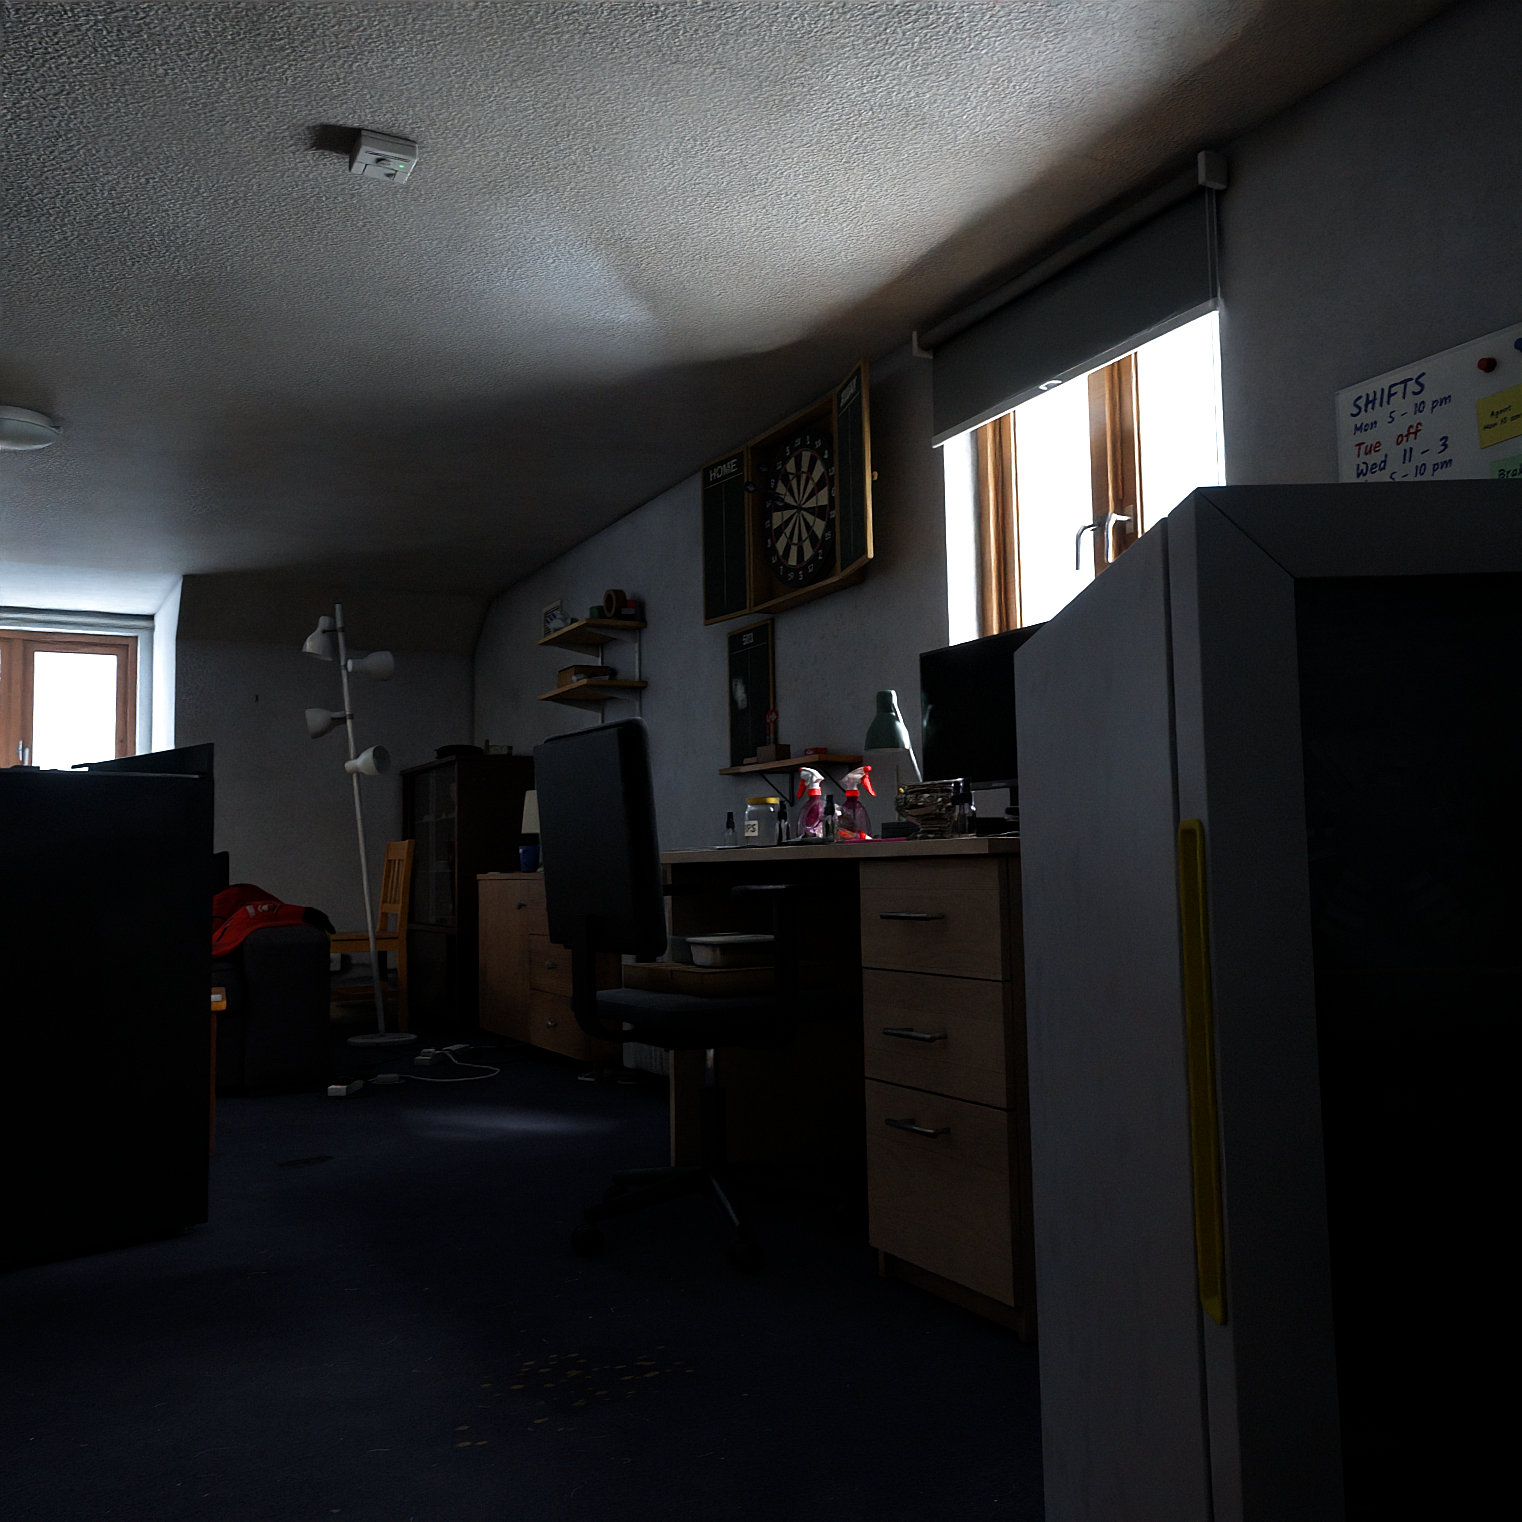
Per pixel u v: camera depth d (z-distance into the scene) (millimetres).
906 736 3038
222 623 6505
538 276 3185
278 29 2252
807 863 3389
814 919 3385
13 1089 2574
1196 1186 592
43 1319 2279
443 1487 1618
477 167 2693
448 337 3536
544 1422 1800
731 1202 2554
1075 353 3018
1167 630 630
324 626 5923
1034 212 2923
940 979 2231
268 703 6660
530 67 2366
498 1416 1823
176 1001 2793
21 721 7396
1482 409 2175
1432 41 2288
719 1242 2641
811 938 3377
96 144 2594
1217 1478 582
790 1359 2009
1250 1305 557
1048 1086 931
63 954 2650
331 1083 4780
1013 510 3439
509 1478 1638
